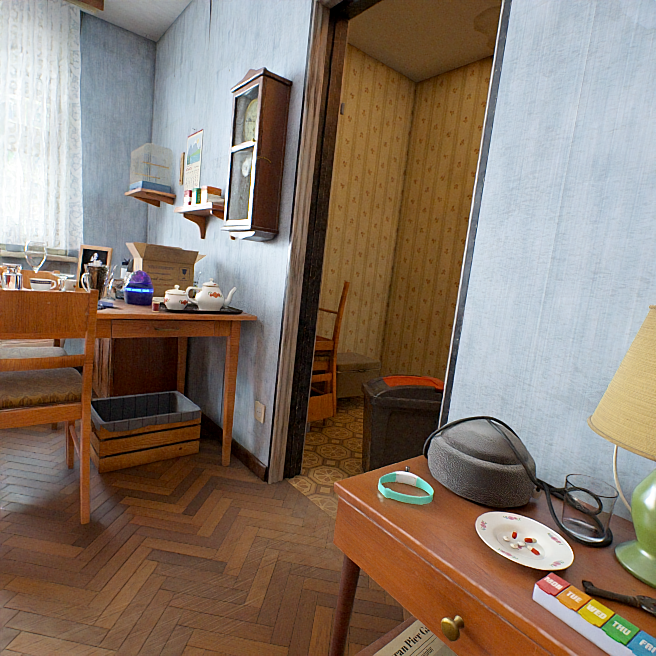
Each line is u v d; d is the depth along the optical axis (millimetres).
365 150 3175
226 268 2234
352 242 3253
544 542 655
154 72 3217
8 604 1123
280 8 1818
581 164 889
